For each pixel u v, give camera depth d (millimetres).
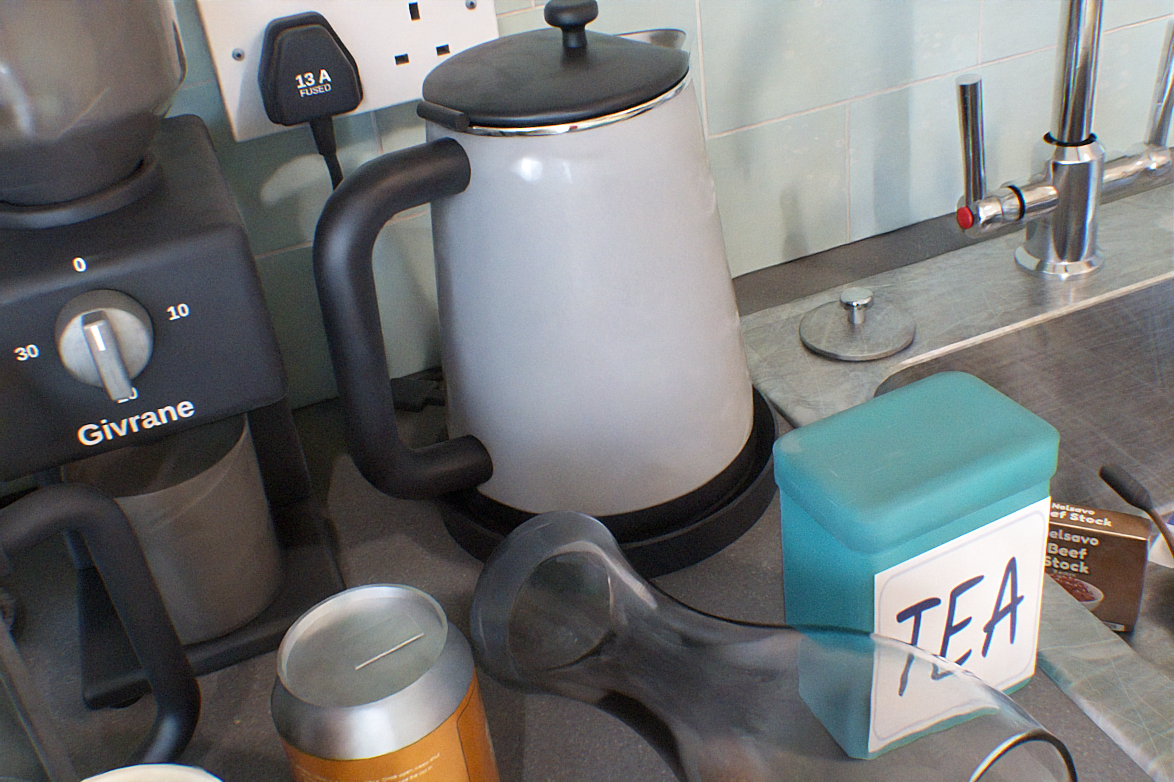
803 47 759
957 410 455
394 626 399
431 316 746
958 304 751
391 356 748
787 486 445
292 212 686
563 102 492
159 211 481
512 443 562
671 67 515
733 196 788
